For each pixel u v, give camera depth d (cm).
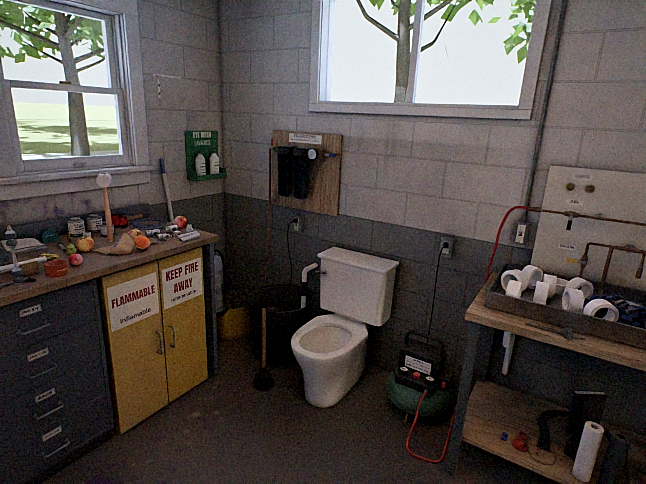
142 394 214.4
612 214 184.8
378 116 238.0
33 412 169.9
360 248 264.2
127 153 251.1
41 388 170.8
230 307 322.3
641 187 177.0
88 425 192.4
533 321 166.2
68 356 178.0
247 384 253.7
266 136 285.7
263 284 319.0
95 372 190.3
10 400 161.8
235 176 310.2
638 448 187.6
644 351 147.4
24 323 160.6
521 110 196.0
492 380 235.4
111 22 233.5
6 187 197.1
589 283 180.0
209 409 231.0
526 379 224.6
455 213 225.9
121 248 195.6
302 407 235.9
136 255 195.9
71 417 184.5
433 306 227.6
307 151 257.2
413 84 228.1
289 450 205.3
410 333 235.8
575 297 166.3
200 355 245.4
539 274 196.1
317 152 249.7
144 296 204.0
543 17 183.7
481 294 190.1
